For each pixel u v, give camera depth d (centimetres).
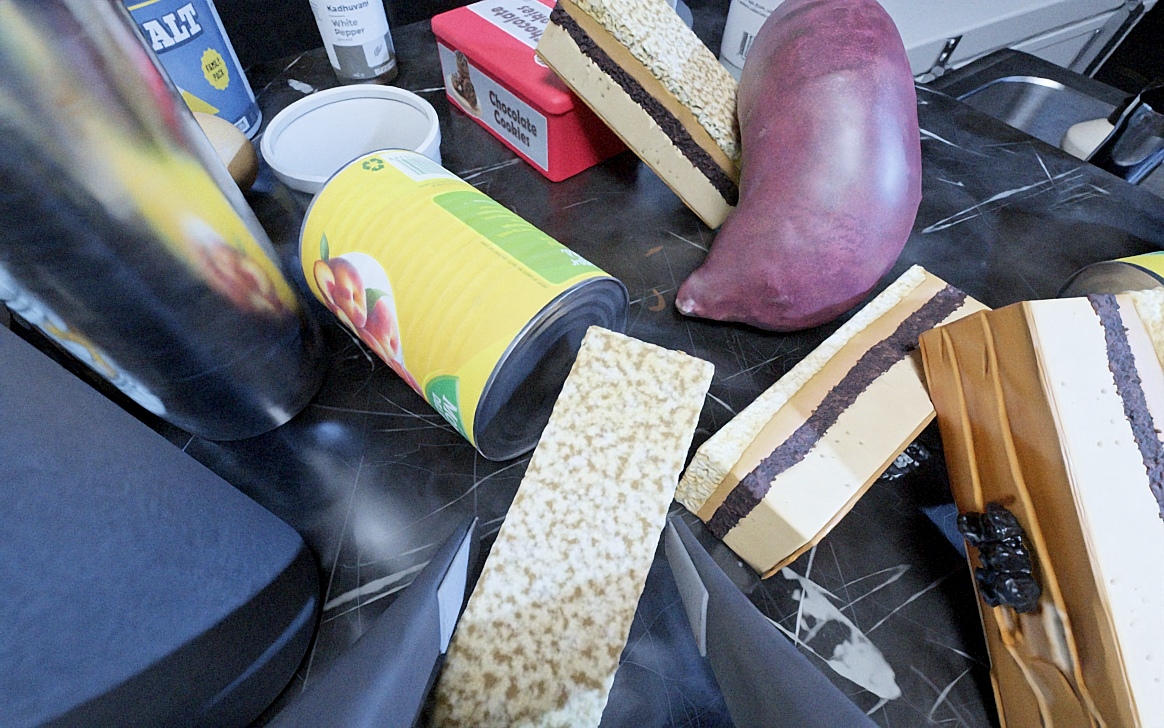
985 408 14.7
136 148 12.1
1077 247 26.5
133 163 12.1
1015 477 13.9
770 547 15.9
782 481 15.2
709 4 43.3
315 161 27.7
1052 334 13.2
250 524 13.6
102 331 14.1
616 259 26.1
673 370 14.6
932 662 16.0
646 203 28.6
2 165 10.4
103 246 12.5
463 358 14.8
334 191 17.6
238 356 17.0
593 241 26.9
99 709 9.6
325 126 27.3
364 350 22.9
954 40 62.8
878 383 17.2
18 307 13.4
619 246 26.7
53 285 12.6
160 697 10.9
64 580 8.1
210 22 27.8
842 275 19.5
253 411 19.0
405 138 28.5
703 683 15.7
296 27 138.9
